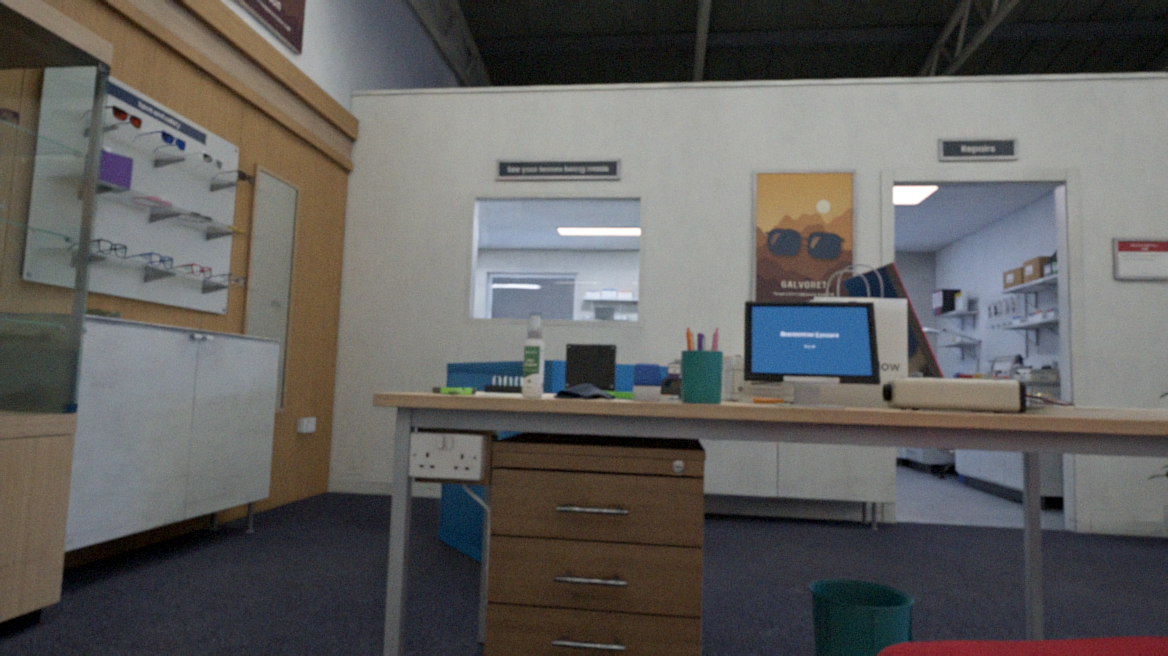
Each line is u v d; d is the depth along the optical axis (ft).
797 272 14.183
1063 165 13.750
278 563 9.100
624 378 8.844
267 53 12.169
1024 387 4.037
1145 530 12.937
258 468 10.779
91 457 7.632
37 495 6.442
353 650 6.263
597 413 4.157
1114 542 12.252
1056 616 7.913
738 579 9.069
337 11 15.107
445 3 22.169
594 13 23.108
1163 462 13.033
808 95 14.521
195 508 9.348
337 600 7.663
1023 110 13.944
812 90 14.520
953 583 9.201
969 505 16.028
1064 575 9.804
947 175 13.971
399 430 4.420
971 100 14.091
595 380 5.693
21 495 6.280
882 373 4.886
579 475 4.397
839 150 14.335
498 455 4.474
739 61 25.209
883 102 14.311
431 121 15.537
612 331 14.585
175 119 10.041
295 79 13.090
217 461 9.788
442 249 15.226
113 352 7.907
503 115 15.334
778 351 4.403
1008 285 19.411
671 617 4.248
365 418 15.094
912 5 21.949
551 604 4.345
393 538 4.361
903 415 3.936
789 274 14.200
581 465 4.401
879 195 14.149
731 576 9.205
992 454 17.705
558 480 4.411
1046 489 15.705
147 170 9.527
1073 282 13.484
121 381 8.032
